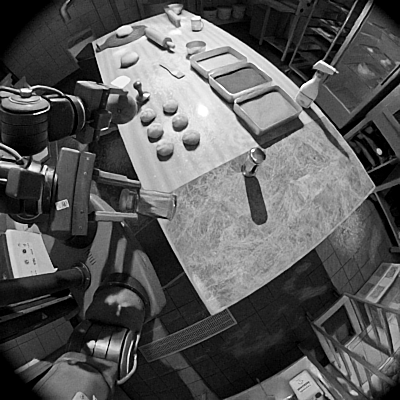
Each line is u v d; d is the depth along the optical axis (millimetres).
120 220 222
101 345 180
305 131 588
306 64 1768
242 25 2283
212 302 448
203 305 1242
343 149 574
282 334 1169
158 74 665
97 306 264
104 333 203
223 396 1008
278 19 1653
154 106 612
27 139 123
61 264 386
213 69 607
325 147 573
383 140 1035
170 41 697
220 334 1180
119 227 425
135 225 1391
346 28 1044
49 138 169
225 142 569
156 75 664
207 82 646
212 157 555
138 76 666
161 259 1091
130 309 289
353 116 1292
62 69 1692
